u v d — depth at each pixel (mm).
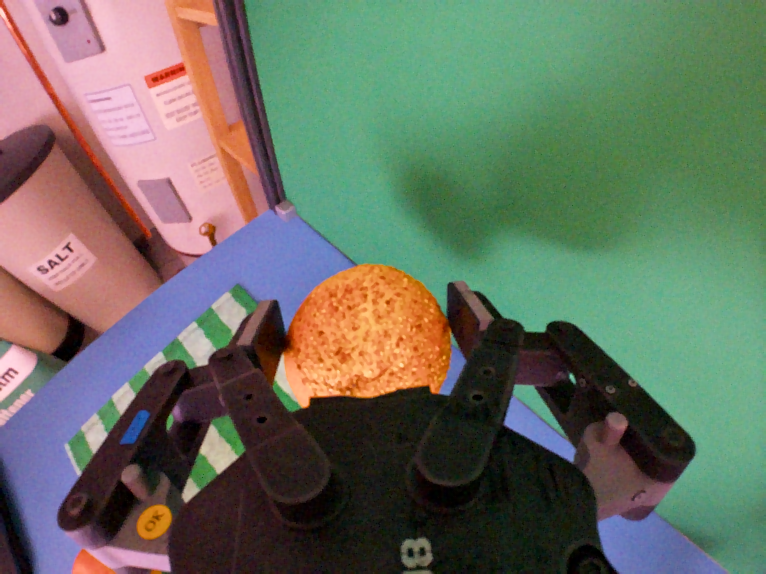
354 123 208
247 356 100
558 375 94
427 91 152
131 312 310
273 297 332
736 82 60
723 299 101
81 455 222
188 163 804
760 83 55
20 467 202
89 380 264
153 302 318
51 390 251
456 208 195
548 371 95
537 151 132
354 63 171
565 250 155
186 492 223
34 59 440
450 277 247
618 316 152
